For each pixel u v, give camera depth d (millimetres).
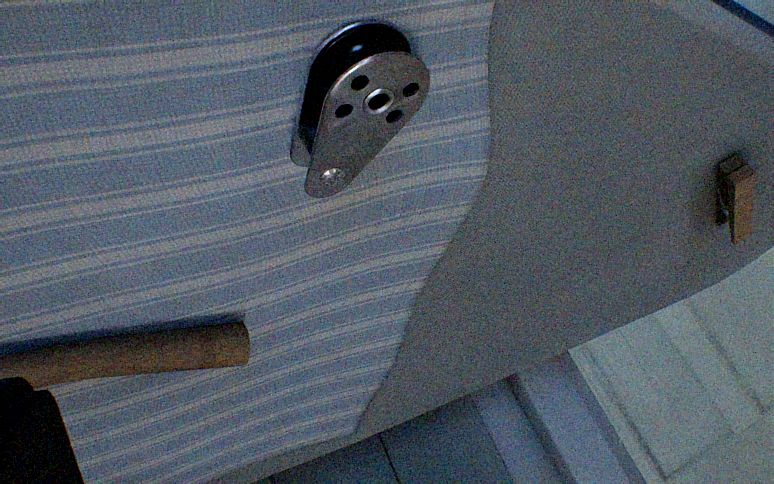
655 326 1785
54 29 157
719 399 1639
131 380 290
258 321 292
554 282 382
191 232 231
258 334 300
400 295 321
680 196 358
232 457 397
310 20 182
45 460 59
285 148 217
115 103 179
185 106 189
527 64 231
